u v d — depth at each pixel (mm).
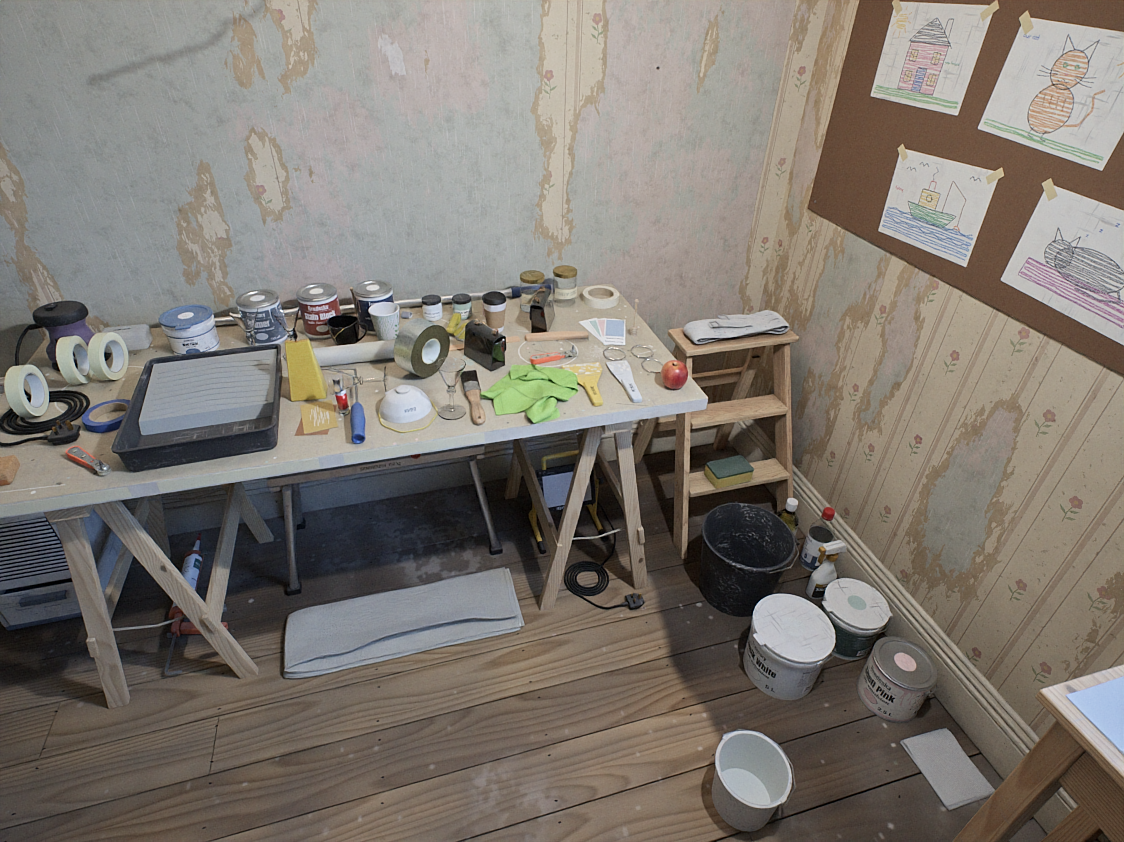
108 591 1664
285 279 1848
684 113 1902
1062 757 973
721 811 1507
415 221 1858
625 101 1835
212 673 1791
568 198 1948
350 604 1973
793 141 2051
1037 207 1334
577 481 1715
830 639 1706
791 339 2051
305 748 1628
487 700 1743
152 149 1584
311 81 1596
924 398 1696
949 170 1521
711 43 1812
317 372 1492
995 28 1370
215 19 1478
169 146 1590
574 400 1544
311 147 1677
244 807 1513
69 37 1426
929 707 1759
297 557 2141
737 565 1835
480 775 1582
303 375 1487
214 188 1668
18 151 1514
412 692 1756
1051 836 1411
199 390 1468
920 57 1557
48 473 1285
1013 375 1444
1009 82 1355
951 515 1665
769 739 1541
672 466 2577
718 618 1980
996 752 1609
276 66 1559
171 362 1543
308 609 1947
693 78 1852
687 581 2096
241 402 1445
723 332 1996
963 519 1630
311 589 2034
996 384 1488
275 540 2203
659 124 1899
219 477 1308
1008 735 1568
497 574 2075
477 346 1653
